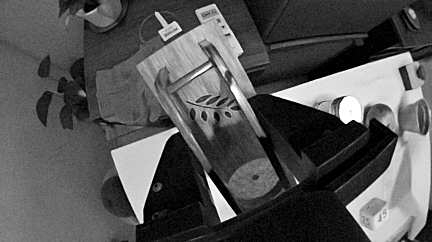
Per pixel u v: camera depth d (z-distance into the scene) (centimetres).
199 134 18.7
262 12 40.3
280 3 31.4
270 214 5.6
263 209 8.0
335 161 7.5
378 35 54.2
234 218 8.1
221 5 44.5
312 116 10.7
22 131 39.1
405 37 42.5
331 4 32.9
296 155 9.2
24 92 42.0
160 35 43.5
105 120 45.2
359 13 37.9
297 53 64.9
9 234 20.1
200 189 9.7
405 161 35.0
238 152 20.0
